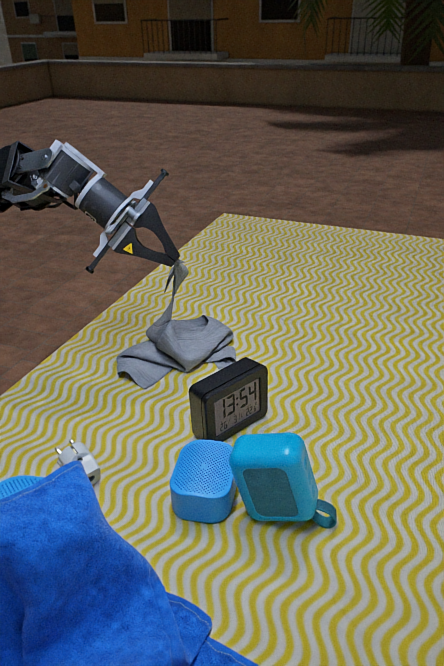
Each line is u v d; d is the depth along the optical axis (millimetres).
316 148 5631
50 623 409
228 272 1108
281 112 7560
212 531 562
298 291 1029
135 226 750
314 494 546
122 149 5739
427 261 1139
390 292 1019
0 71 8227
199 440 620
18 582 401
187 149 5689
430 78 7206
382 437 679
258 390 690
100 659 409
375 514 577
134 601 448
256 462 522
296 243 1237
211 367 817
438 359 826
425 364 815
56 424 711
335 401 742
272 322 930
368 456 651
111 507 591
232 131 6468
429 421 704
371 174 4739
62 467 454
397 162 5082
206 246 1230
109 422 712
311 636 467
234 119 7152
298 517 544
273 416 717
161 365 820
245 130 6508
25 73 8709
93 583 429
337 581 511
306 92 7862
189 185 4539
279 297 1009
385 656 451
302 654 454
